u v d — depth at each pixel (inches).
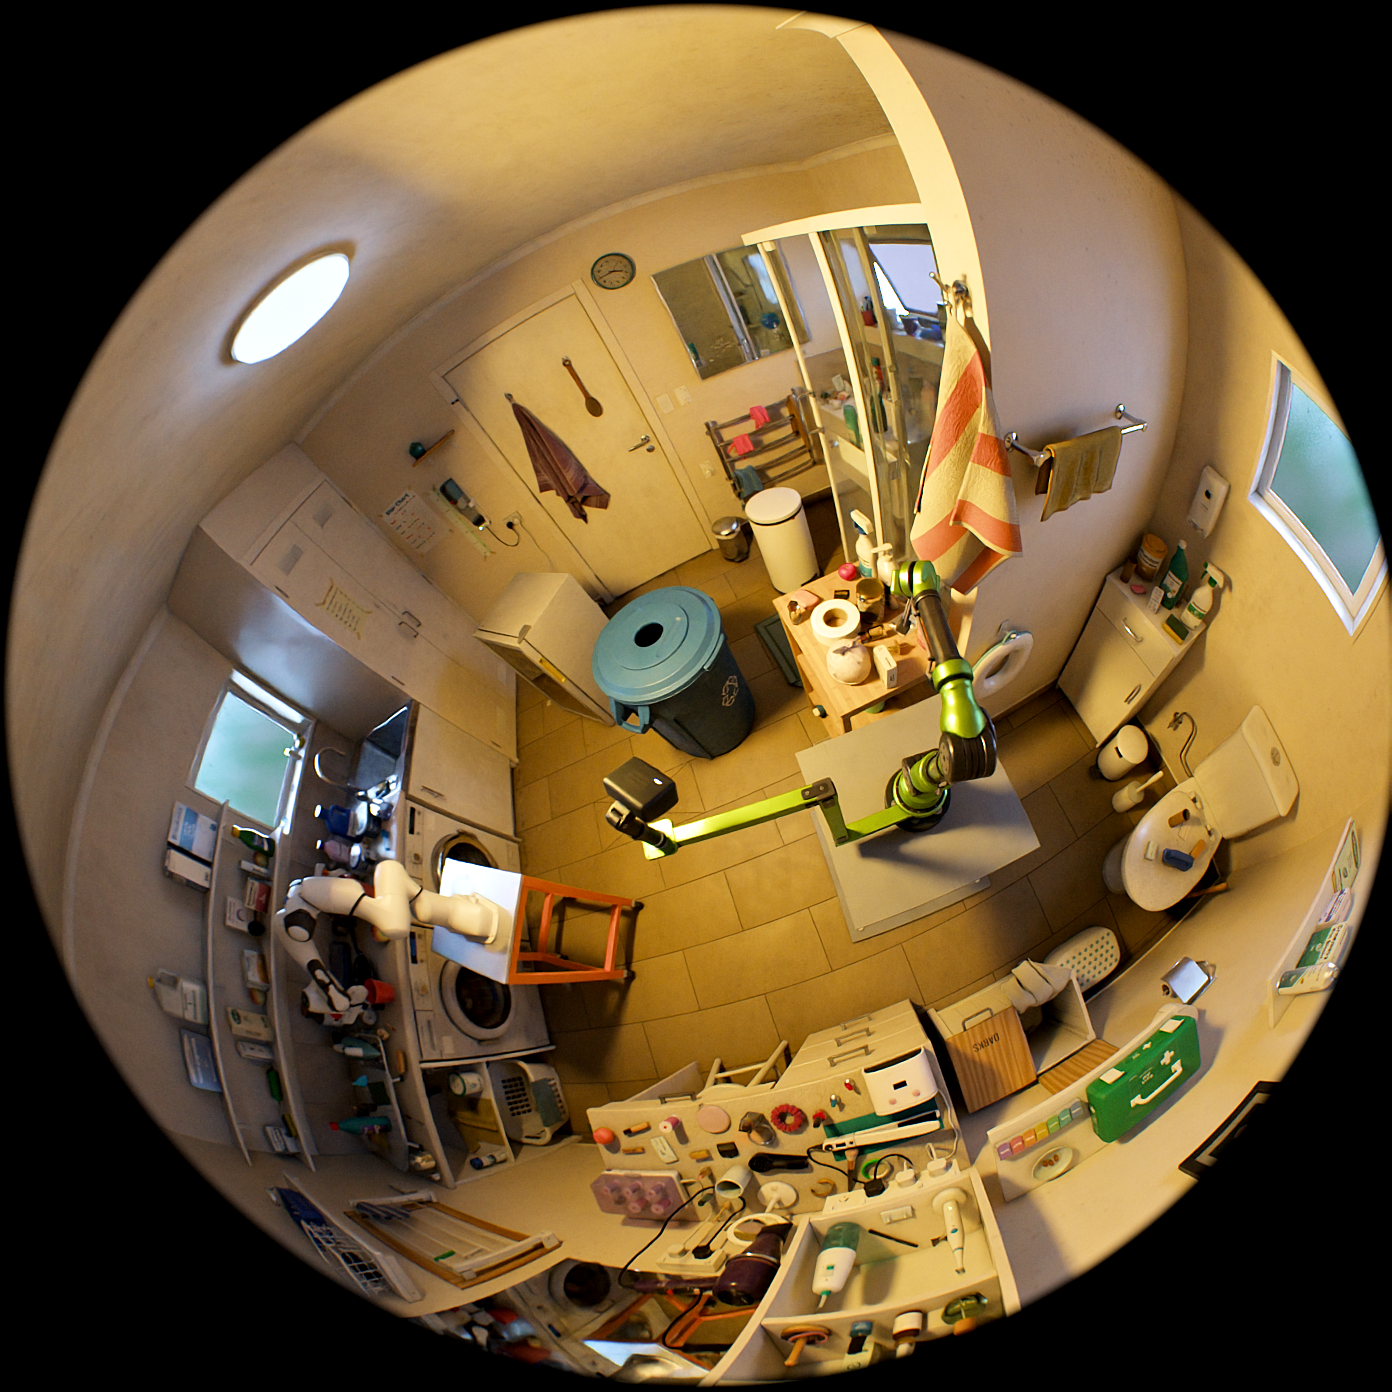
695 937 68.42
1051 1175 7.90
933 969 51.43
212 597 40.71
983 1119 23.36
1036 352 16.47
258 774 55.22
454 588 103.38
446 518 87.61
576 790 94.18
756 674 92.15
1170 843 31.12
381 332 41.50
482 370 64.17
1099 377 17.44
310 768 65.26
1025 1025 34.69
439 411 67.32
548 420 78.37
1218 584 24.92
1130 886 32.33
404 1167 22.55
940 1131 20.11
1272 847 16.91
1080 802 53.26
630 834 24.09
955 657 21.56
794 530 83.81
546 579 80.94
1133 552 38.22
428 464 75.59
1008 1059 26.92
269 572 47.18
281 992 35.02
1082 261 9.17
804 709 83.70
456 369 61.72
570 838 88.25
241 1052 18.12
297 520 55.35
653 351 72.03
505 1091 59.72
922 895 33.97
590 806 90.63
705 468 98.39
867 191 34.13
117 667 19.14
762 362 78.88
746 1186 21.13
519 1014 62.37
